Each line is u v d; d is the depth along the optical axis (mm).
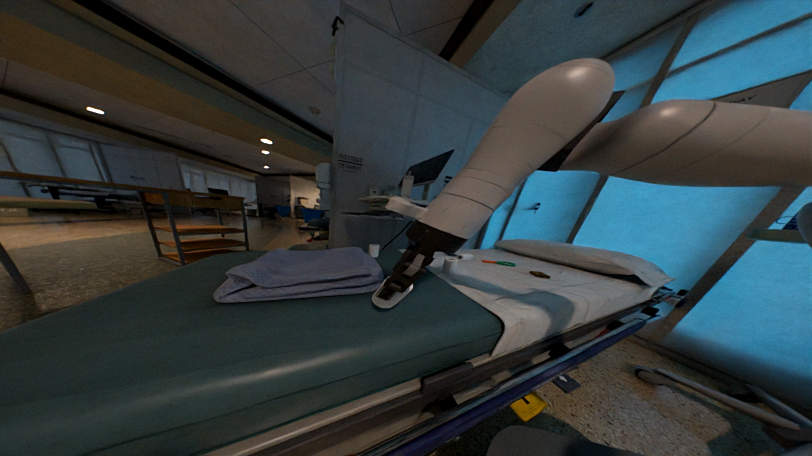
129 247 1798
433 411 284
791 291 657
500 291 448
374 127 1254
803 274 642
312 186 7715
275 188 8414
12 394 140
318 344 220
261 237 2942
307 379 187
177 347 197
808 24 657
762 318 699
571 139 127
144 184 5017
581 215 1236
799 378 639
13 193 3632
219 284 350
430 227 171
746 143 105
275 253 475
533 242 985
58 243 1719
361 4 1294
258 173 8756
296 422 205
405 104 1271
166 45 1707
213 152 5900
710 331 793
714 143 109
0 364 162
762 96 718
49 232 2069
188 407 151
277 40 1641
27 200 318
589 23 989
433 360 261
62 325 213
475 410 236
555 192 1397
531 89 117
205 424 152
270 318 262
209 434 158
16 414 129
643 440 510
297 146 3494
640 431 533
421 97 1294
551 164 168
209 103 2217
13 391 142
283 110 2733
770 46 714
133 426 137
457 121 1468
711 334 791
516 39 1109
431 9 1284
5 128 3464
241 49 1775
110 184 1034
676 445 505
